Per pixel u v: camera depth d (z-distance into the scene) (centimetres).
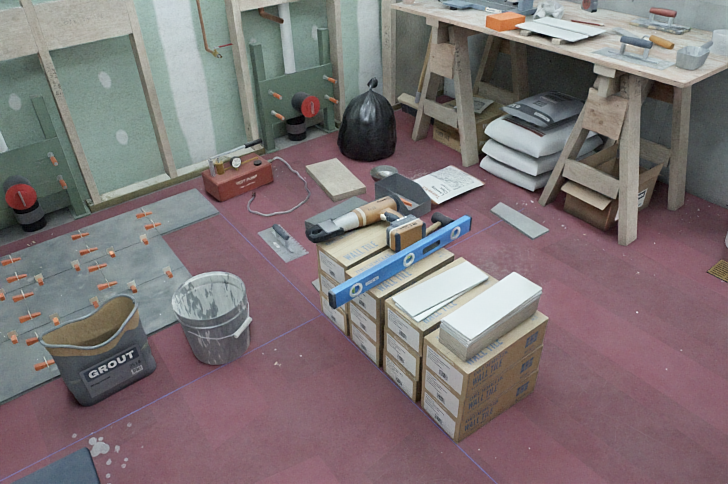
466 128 285.6
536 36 224.6
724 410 163.9
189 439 162.1
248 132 308.4
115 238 247.5
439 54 276.5
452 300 160.7
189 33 272.5
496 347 145.6
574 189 243.6
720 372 176.0
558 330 194.3
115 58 256.6
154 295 214.3
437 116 297.9
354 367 183.4
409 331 157.6
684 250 229.9
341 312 191.0
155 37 263.4
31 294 216.0
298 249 238.4
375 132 293.5
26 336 197.3
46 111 235.4
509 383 158.7
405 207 249.8
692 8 233.0
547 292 211.0
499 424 163.3
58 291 217.9
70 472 149.8
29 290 218.9
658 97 247.5
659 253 228.8
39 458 157.4
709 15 228.6
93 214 267.6
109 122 268.7
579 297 208.1
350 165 300.8
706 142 250.4
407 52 347.9
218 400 173.6
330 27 309.7
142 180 293.6
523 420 164.1
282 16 288.0
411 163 300.6
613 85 205.5
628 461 151.6
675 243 234.2
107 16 232.4
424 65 333.2
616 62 195.5
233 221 258.5
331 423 165.5
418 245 174.3
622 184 221.9
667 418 162.6
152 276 224.2
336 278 185.2
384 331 170.1
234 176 271.8
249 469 153.6
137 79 267.4
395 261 168.8
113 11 233.0
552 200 262.6
